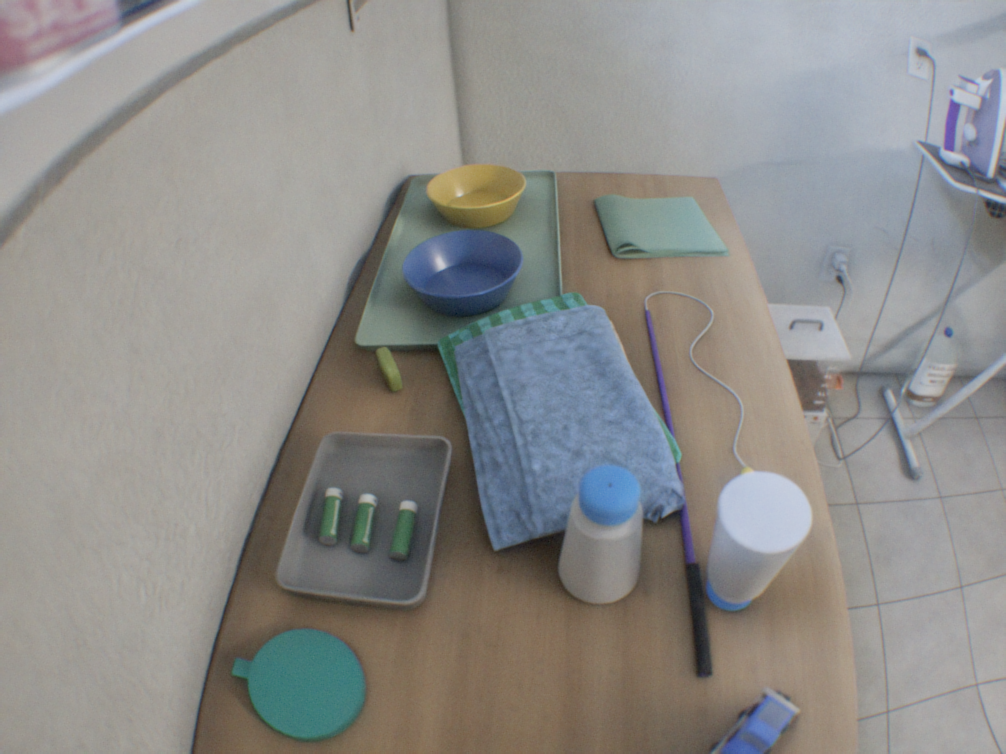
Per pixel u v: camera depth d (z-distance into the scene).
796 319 1.377
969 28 0.930
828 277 1.537
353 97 0.697
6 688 0.184
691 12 1.107
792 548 0.338
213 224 0.427
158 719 0.313
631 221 0.792
